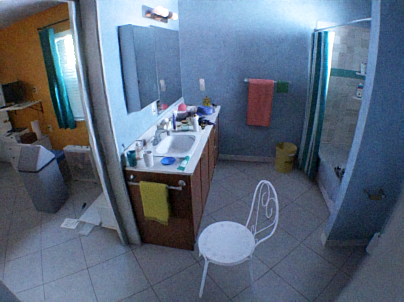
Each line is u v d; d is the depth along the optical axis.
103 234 2.067
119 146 1.569
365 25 2.191
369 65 1.178
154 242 1.952
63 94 2.644
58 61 2.461
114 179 1.637
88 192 2.735
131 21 1.536
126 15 1.450
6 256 1.641
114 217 1.746
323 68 2.140
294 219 2.183
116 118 1.502
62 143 3.160
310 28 2.401
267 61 2.715
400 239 0.079
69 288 1.465
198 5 2.547
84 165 2.826
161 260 1.801
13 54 2.613
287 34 2.503
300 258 1.725
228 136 3.299
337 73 2.563
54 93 2.722
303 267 1.635
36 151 2.072
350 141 2.924
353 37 2.301
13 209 2.324
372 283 0.094
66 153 2.810
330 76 2.604
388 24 0.966
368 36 2.237
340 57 2.462
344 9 2.177
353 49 2.370
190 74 2.993
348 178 1.505
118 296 1.456
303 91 2.785
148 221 1.832
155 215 1.644
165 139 2.053
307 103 2.768
